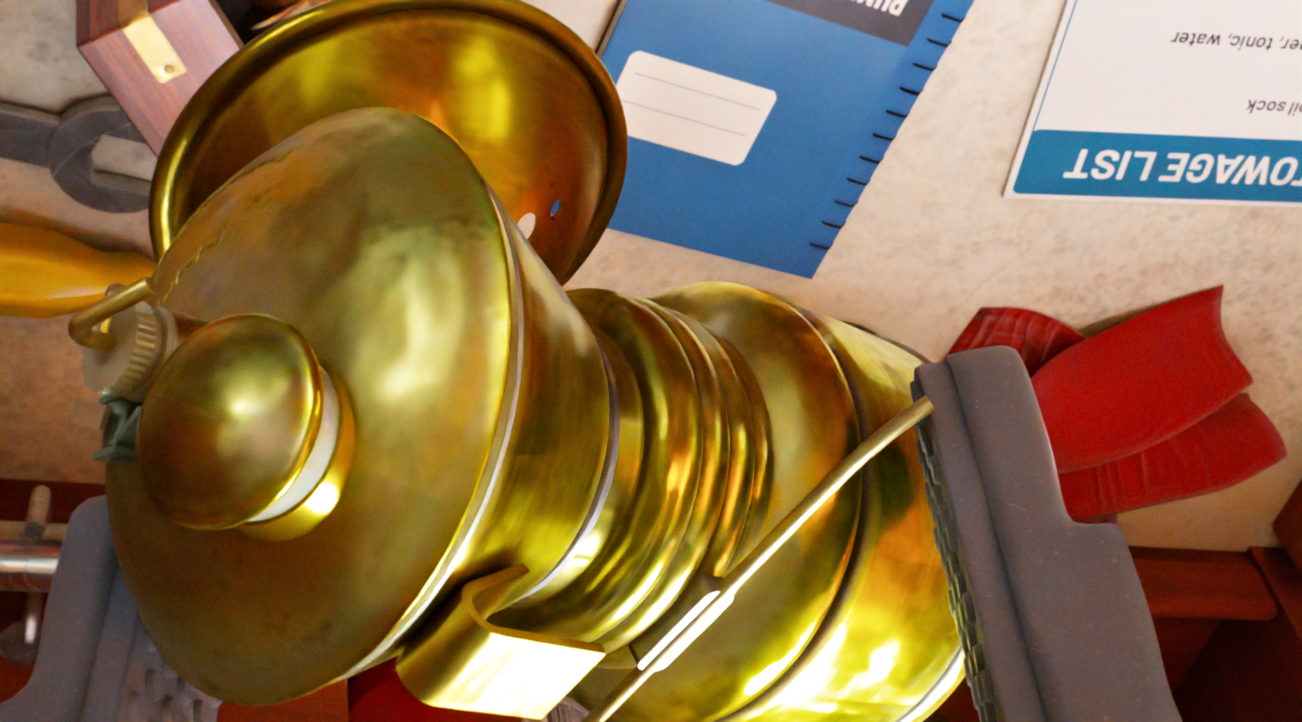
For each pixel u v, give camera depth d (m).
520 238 0.147
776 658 0.173
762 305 0.185
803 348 0.180
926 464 0.172
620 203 0.567
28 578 0.533
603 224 0.214
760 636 0.173
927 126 0.583
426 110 0.180
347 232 0.141
